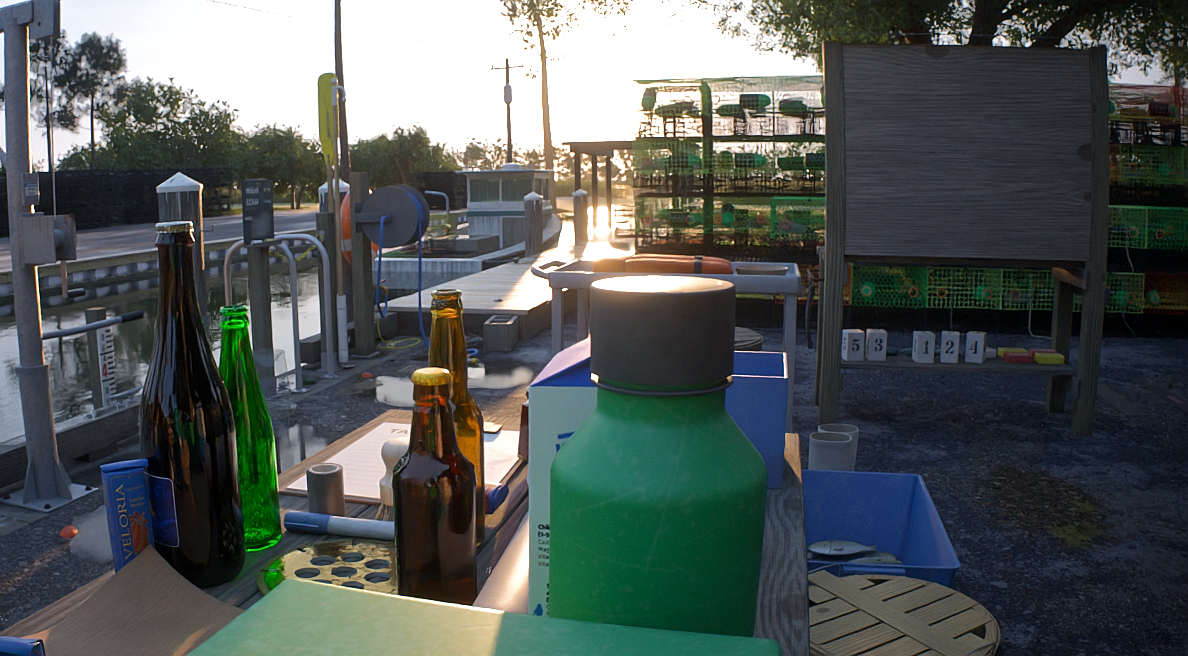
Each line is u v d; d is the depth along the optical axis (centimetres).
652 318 32.1
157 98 3528.2
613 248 1222.8
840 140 378.9
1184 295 582.7
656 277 36.8
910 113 365.6
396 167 4102.0
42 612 65.3
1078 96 333.7
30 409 323.3
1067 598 209.6
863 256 390.2
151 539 68.8
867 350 407.3
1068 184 341.1
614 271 319.4
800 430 399.6
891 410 423.1
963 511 283.3
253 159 4353.4
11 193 313.5
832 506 254.4
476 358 600.0
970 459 337.5
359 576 72.4
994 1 1386.4
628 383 33.2
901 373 500.9
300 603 32.1
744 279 293.7
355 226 592.5
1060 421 378.0
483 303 699.0
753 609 33.8
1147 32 1414.7
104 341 488.1
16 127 310.3
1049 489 293.1
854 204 381.2
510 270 951.5
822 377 396.1
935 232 368.4
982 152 355.1
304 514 83.5
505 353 615.7
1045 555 238.8
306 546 79.1
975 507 285.5
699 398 32.7
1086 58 329.5
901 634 151.8
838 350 391.7
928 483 315.0
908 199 371.3
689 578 31.6
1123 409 385.1
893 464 341.0
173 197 476.0
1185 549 223.8
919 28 1210.6
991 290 641.5
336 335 572.1
